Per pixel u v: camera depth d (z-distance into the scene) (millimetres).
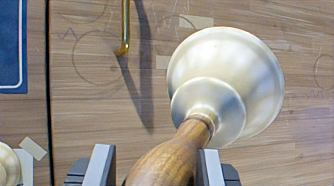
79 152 521
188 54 242
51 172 526
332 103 844
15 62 463
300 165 792
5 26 453
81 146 523
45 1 483
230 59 230
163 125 600
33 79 479
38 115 485
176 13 604
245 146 702
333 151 853
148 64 580
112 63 545
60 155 505
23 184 476
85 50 520
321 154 830
